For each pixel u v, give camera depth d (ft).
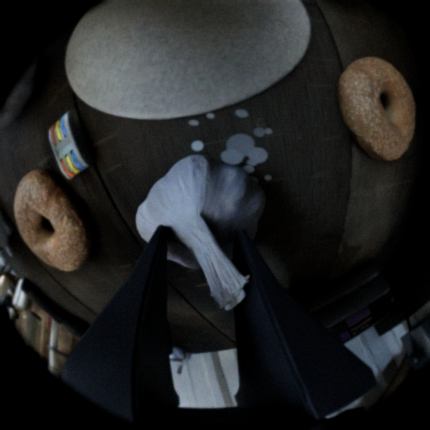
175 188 0.233
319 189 0.424
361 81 0.228
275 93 0.289
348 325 0.558
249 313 0.178
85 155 0.247
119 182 0.319
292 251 0.524
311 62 0.255
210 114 0.291
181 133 0.301
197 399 0.733
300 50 0.233
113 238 0.385
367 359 0.733
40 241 0.260
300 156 0.369
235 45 0.219
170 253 0.259
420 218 0.535
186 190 0.227
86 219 0.323
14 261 0.317
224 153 0.335
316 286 0.704
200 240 0.211
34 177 0.201
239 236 0.233
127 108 0.245
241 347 0.192
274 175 0.381
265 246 0.487
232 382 0.906
